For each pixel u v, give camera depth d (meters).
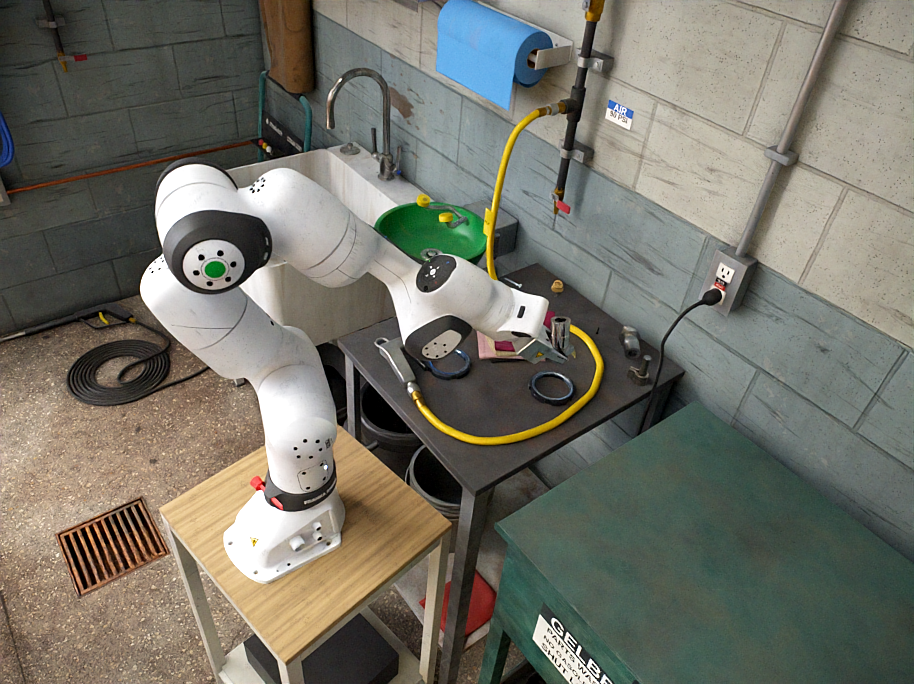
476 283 1.046
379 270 1.108
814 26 1.084
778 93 1.166
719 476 1.302
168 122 2.691
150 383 2.610
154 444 2.397
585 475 1.278
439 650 1.924
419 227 1.879
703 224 1.375
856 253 1.153
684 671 1.011
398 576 1.265
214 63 2.673
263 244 0.840
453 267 1.030
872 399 1.218
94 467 2.303
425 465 1.965
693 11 1.237
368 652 1.653
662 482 1.280
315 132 2.636
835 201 1.151
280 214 0.857
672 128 1.357
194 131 2.773
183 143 2.773
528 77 1.492
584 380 1.490
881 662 1.046
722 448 1.358
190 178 0.847
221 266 0.797
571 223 1.678
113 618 1.920
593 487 1.258
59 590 1.969
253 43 2.722
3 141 2.323
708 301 1.324
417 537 1.297
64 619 1.907
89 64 2.415
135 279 2.974
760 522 1.228
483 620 1.786
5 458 2.302
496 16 1.502
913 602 1.129
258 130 2.767
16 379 2.579
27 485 2.228
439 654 1.916
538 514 1.203
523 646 1.306
